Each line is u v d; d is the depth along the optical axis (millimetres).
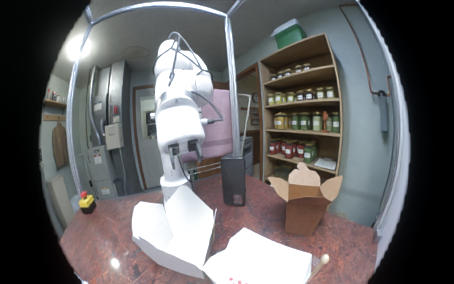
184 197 228
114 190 1220
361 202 475
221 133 633
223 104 616
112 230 182
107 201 303
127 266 108
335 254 99
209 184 521
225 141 646
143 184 2065
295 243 181
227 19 478
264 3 662
